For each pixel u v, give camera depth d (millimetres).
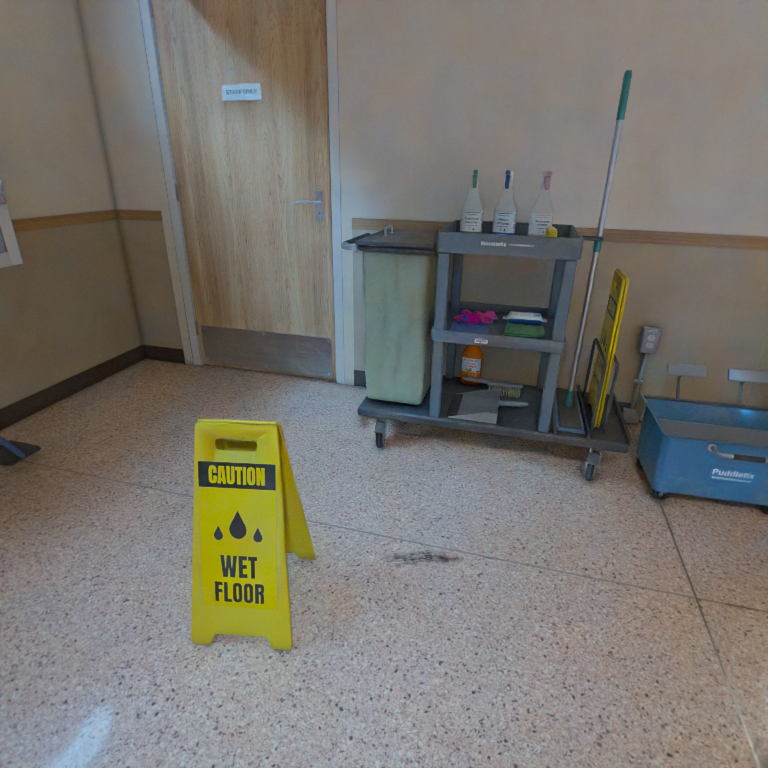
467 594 1472
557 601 1451
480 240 1752
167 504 1844
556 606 1434
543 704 1166
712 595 1474
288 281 2752
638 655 1288
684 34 1862
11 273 2298
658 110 1979
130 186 2767
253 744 1075
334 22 2169
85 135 2590
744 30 1809
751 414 1949
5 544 1632
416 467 2099
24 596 1435
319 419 2487
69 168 2524
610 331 1918
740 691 1196
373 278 1955
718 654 1290
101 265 2799
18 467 2052
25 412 2449
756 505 1881
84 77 2537
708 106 1929
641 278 2242
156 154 2648
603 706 1162
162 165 2664
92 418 2462
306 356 2913
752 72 1850
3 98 2159
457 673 1238
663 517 1811
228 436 1202
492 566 1578
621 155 2076
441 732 1105
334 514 1806
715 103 1919
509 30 2008
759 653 1293
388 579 1523
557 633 1349
